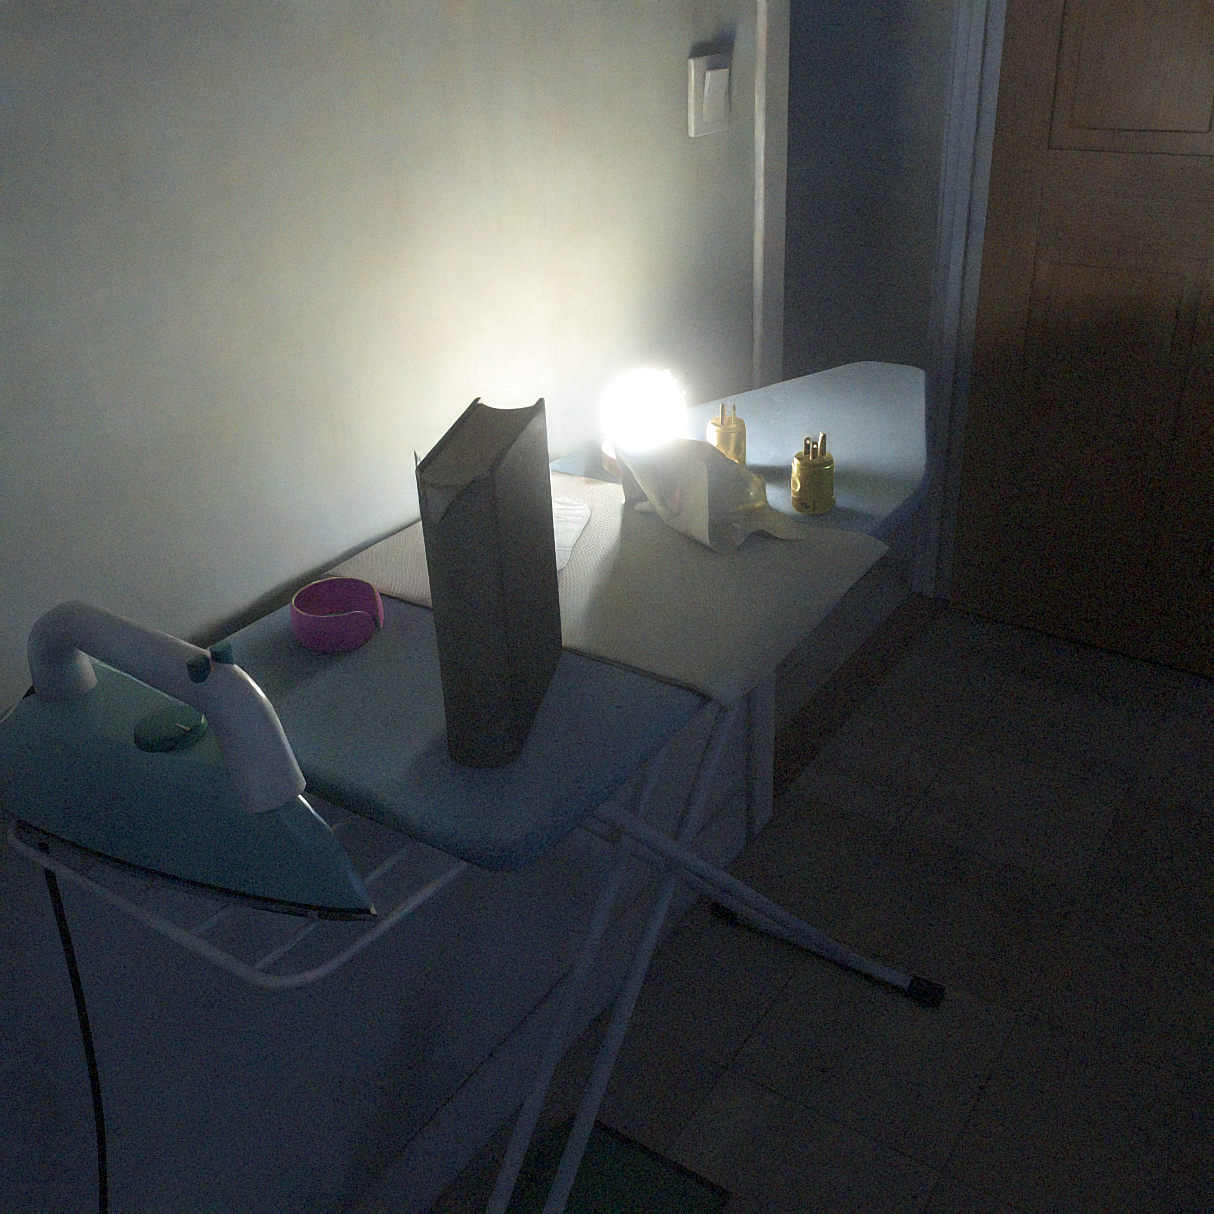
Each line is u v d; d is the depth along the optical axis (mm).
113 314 869
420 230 1105
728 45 1466
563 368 1337
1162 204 2175
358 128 1018
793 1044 1684
